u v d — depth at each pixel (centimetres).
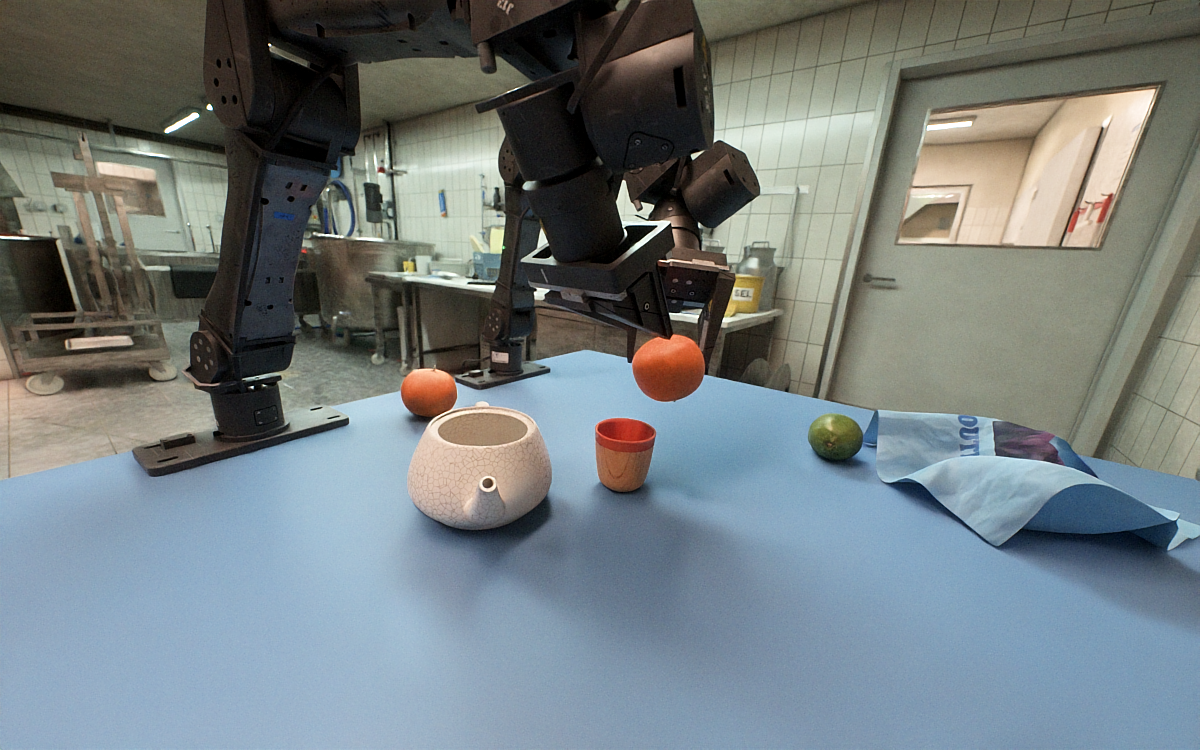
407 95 374.3
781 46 231.7
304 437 50.6
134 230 595.9
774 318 250.4
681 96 23.6
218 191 645.9
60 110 500.3
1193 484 54.1
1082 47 176.4
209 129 543.0
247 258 35.9
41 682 21.7
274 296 41.9
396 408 61.6
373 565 31.1
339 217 577.6
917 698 23.9
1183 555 38.9
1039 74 188.3
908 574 34.0
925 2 194.6
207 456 43.2
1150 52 169.7
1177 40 165.4
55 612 25.6
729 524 39.0
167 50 314.7
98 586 27.7
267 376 48.4
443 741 20.2
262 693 21.8
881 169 226.9
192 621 25.6
